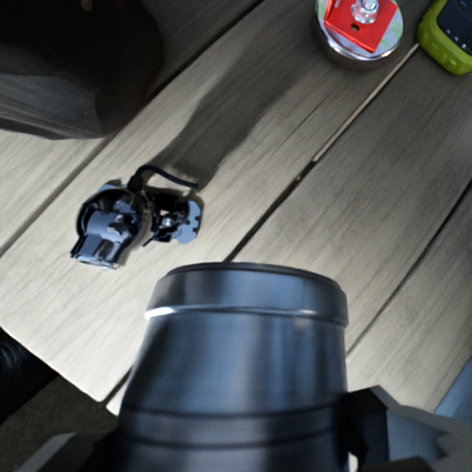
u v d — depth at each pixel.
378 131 0.194
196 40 0.169
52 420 0.703
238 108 0.173
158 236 0.155
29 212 0.140
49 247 0.141
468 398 0.176
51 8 0.075
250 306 0.066
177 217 0.158
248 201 0.170
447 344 0.196
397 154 0.196
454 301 0.200
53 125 0.106
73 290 0.142
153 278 0.154
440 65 0.211
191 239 0.159
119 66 0.116
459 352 0.198
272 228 0.172
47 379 0.663
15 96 0.081
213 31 0.172
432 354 0.192
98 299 0.145
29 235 0.139
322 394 0.063
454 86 0.213
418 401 0.187
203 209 0.164
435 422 0.058
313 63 0.187
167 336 0.063
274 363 0.060
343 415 0.068
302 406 0.057
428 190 0.200
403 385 0.185
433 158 0.203
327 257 0.179
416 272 0.194
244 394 0.054
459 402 0.178
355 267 0.183
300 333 0.069
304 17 0.188
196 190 0.163
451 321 0.198
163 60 0.163
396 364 0.185
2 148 0.138
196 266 0.076
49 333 0.137
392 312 0.187
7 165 0.138
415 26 0.209
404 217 0.194
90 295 0.144
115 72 0.115
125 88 0.126
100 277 0.146
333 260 0.180
